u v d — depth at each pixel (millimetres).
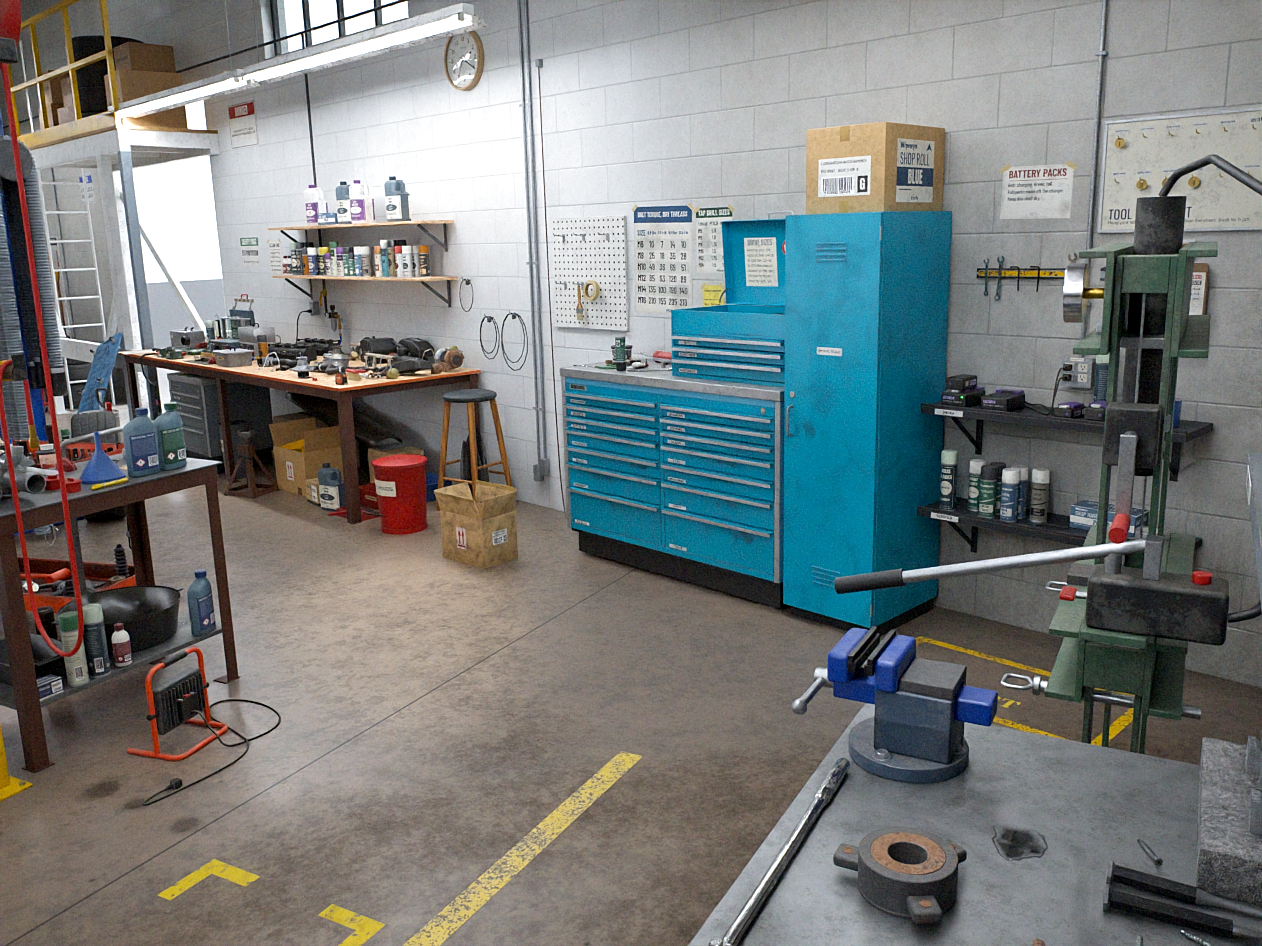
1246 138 3490
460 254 6725
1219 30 3504
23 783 3271
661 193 5407
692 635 4382
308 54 6153
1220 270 3622
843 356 4118
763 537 4574
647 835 2930
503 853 2861
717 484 4715
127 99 8514
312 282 8153
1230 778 1331
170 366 7836
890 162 3963
